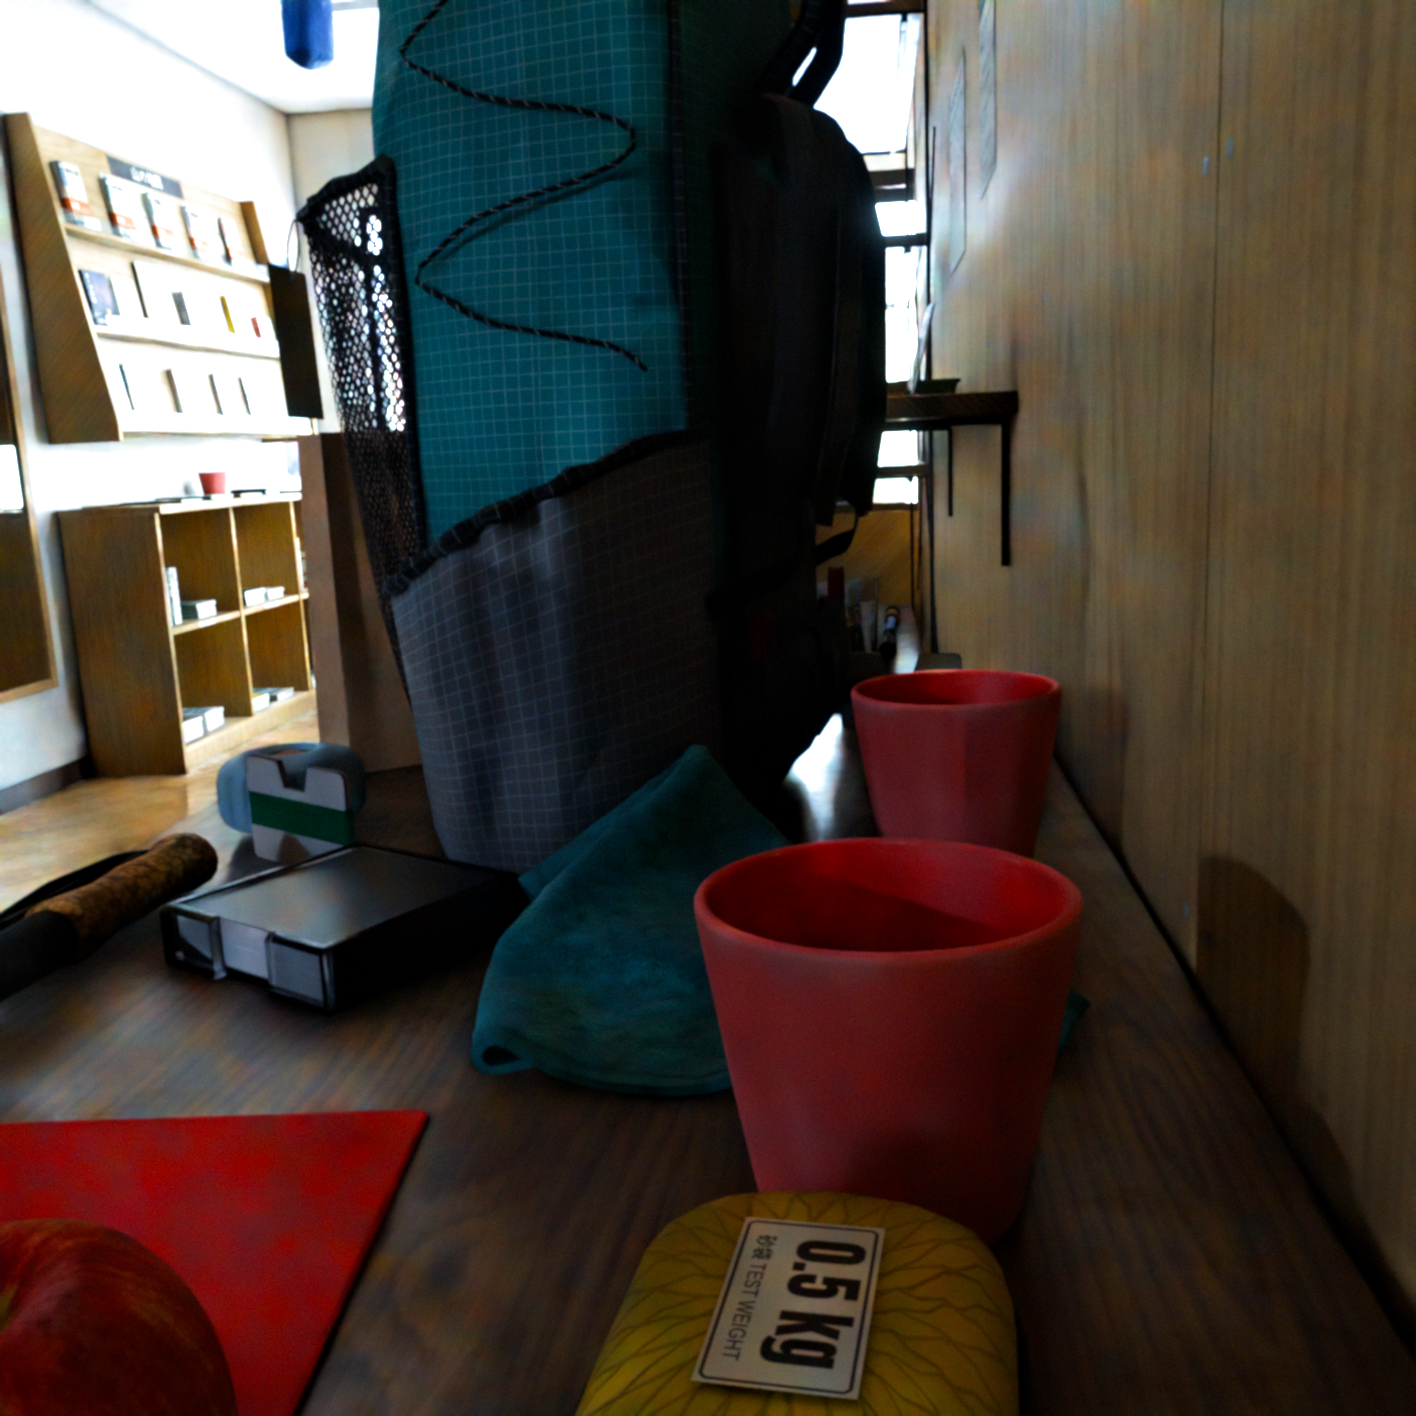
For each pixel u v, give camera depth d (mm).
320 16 3770
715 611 680
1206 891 537
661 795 612
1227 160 484
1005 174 1232
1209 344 515
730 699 713
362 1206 403
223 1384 219
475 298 662
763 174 758
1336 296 375
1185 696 566
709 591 677
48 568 4161
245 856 780
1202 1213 384
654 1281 295
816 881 428
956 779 649
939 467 2465
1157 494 613
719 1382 253
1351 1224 379
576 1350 337
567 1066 477
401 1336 346
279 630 5240
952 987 333
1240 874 486
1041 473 1020
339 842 719
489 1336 344
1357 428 361
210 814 879
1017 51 1119
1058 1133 432
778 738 701
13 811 3937
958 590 2006
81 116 4387
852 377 703
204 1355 216
